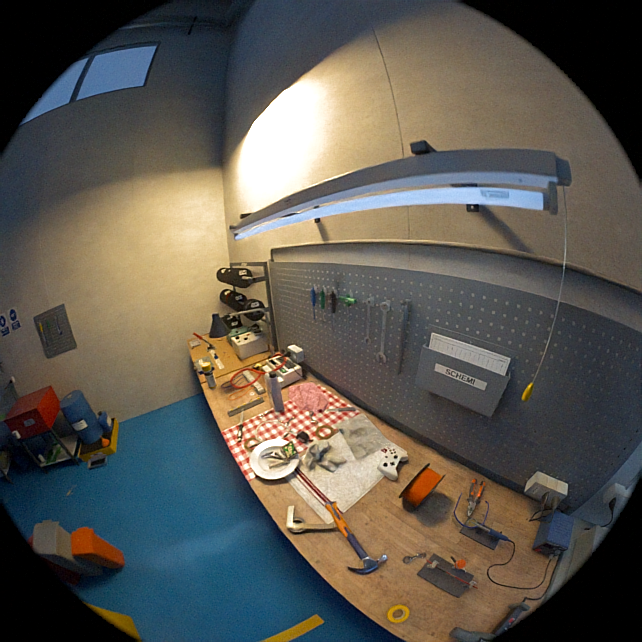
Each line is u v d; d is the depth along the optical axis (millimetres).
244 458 862
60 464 930
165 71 833
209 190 2061
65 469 919
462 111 326
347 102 618
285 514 603
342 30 328
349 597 277
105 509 804
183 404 2452
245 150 1475
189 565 670
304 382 1444
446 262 624
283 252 1437
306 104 787
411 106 443
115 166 1192
